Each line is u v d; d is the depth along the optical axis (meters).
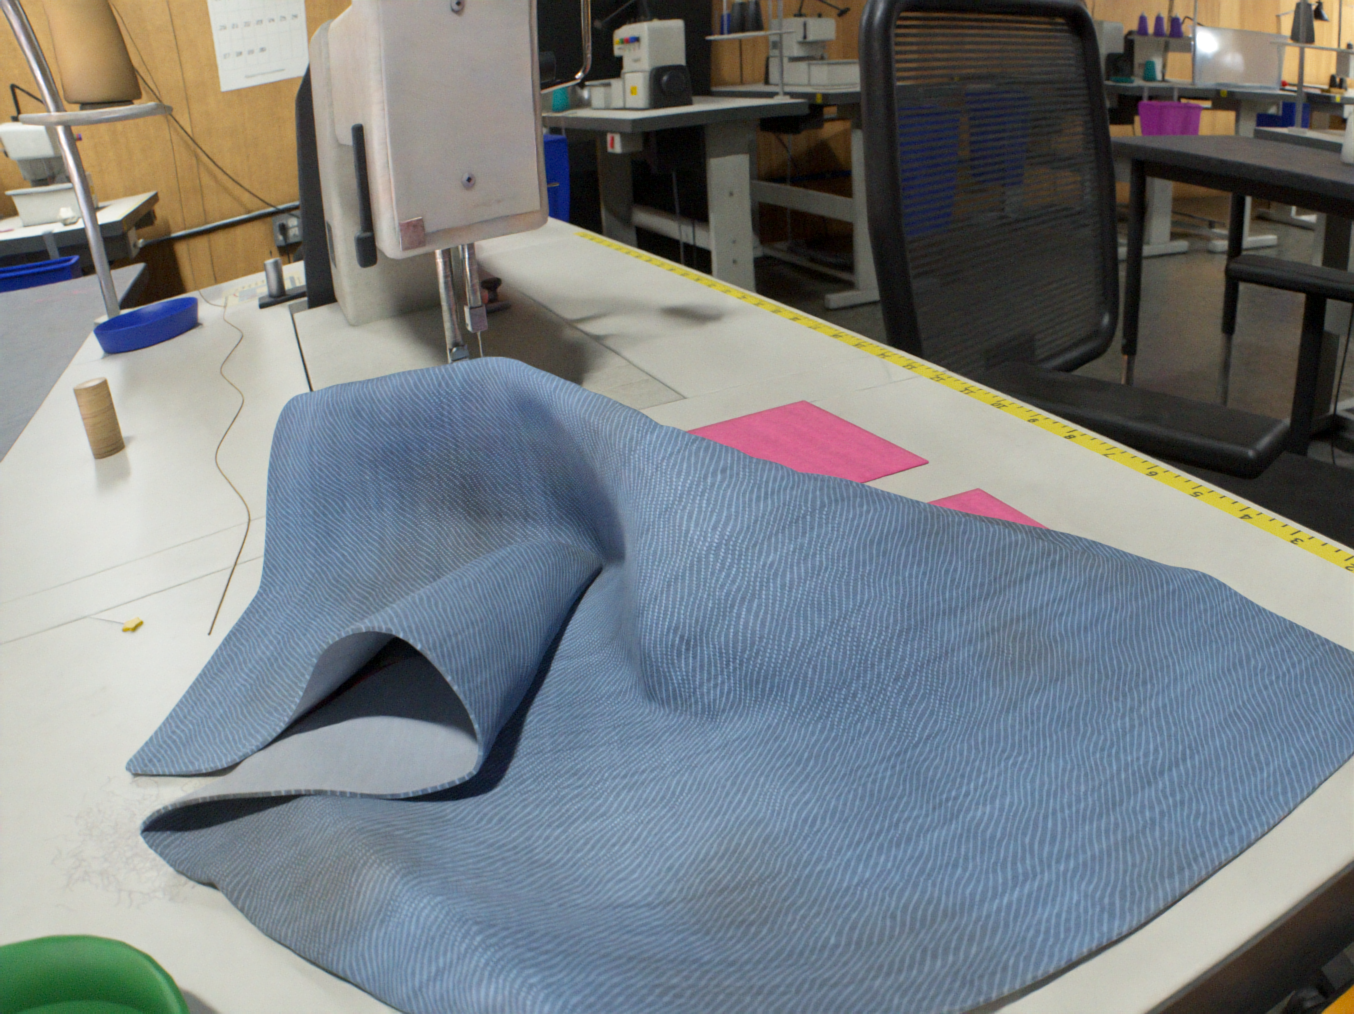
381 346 0.645
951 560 0.312
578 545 0.365
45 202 2.137
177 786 0.249
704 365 0.573
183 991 0.188
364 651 0.274
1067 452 0.461
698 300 0.705
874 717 0.282
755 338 0.618
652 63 2.802
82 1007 0.172
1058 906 0.227
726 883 0.233
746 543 0.284
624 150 2.686
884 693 0.284
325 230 0.772
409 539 0.358
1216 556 0.377
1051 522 0.400
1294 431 1.285
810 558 0.288
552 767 0.263
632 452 0.296
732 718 0.282
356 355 0.630
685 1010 0.179
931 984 0.202
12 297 1.184
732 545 0.282
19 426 0.618
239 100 2.981
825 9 4.294
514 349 0.616
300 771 0.237
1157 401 0.762
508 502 0.363
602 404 0.309
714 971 0.198
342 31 0.489
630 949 0.199
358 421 0.341
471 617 0.274
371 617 0.250
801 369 0.563
